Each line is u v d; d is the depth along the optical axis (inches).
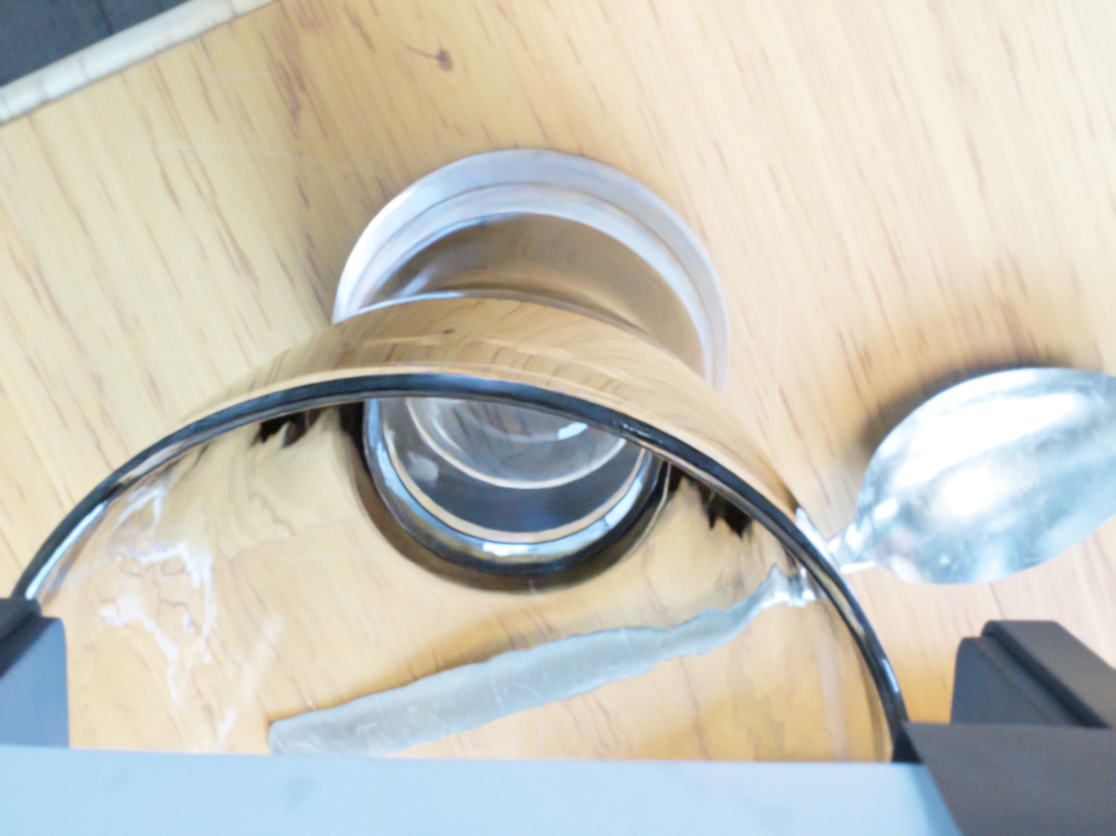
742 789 2.25
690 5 11.65
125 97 12.06
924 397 12.44
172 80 12.01
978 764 2.22
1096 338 12.22
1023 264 12.08
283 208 12.26
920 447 12.35
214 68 11.96
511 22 11.75
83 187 12.29
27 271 12.51
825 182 11.98
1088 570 12.79
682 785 2.26
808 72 11.75
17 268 12.51
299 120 12.05
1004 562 12.40
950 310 12.22
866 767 2.35
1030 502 12.46
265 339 12.58
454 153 12.07
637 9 11.68
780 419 12.55
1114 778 2.16
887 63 11.69
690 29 11.70
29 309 12.61
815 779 2.30
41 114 12.13
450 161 12.09
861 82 11.75
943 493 12.54
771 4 11.61
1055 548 12.30
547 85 11.88
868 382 12.43
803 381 12.45
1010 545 12.43
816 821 2.13
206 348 12.63
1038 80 11.67
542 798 2.20
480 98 11.93
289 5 11.80
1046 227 11.99
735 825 2.11
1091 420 12.23
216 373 12.68
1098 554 12.75
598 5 11.69
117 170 12.24
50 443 12.94
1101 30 11.53
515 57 11.83
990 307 12.20
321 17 11.81
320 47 11.88
